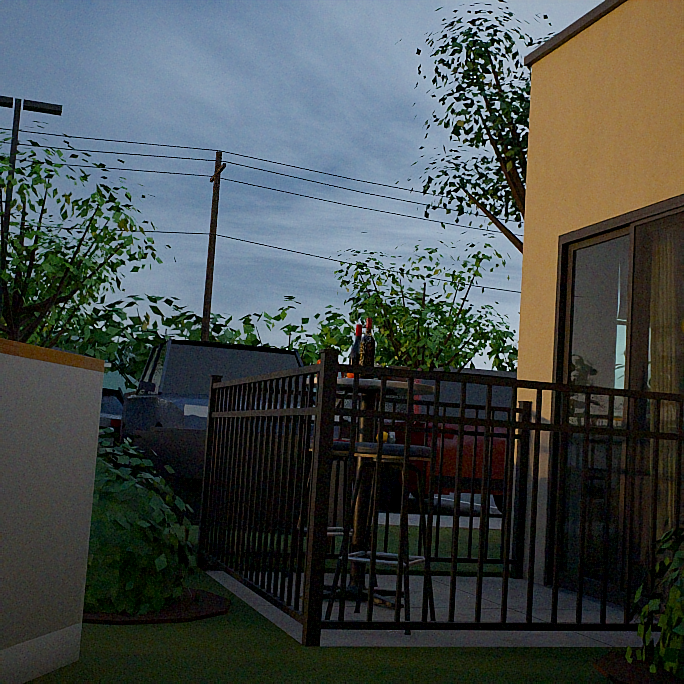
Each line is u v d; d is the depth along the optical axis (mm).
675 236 5149
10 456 2726
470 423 3892
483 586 5790
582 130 6065
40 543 2904
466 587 5700
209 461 5706
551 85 6482
